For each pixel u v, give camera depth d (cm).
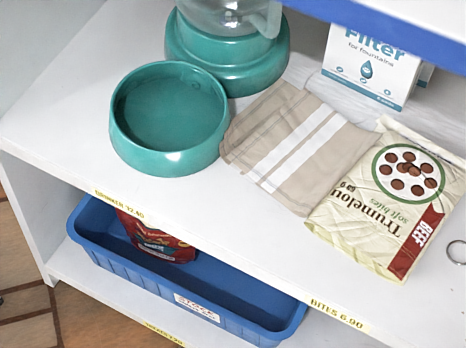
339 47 86.8
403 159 83.4
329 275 77.1
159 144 84.7
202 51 86.1
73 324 119.8
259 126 86.7
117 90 84.3
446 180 82.2
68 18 91.0
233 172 83.7
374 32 42.4
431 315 75.1
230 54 85.4
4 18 79.2
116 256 104.9
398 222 78.4
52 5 86.6
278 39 89.7
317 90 90.7
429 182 81.7
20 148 84.5
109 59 92.3
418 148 84.8
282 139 85.7
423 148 85.3
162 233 108.8
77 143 85.1
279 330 110.8
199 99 88.6
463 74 41.5
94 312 121.0
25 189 99.6
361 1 41.3
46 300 121.9
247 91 88.9
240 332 105.8
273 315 112.1
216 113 87.5
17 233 128.4
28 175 98.7
